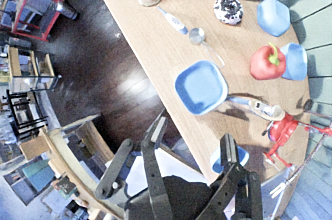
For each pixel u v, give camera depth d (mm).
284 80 169
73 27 1036
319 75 102
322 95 108
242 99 129
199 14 171
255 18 145
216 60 195
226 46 182
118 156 74
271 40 152
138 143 91
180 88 213
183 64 208
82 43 1093
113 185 56
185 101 213
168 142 1272
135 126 1282
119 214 714
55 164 512
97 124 1383
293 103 176
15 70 527
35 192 1301
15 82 568
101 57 1114
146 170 63
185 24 183
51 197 1578
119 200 53
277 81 175
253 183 53
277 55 106
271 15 108
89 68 1176
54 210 1399
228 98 173
